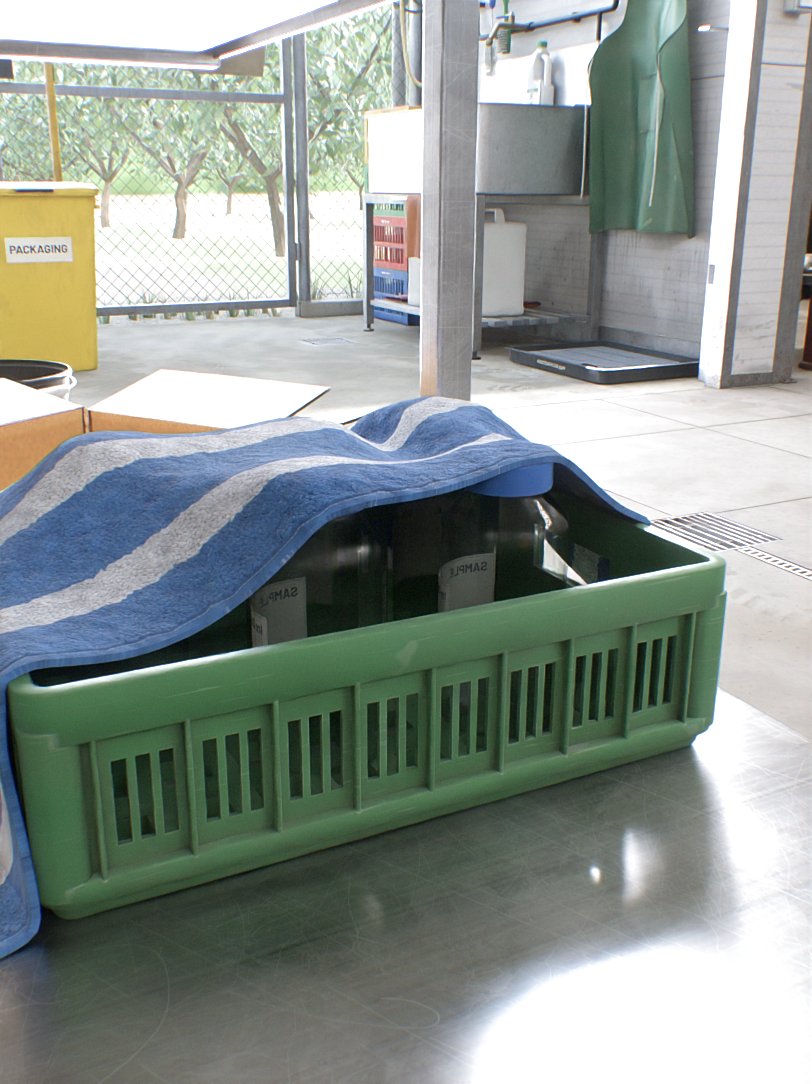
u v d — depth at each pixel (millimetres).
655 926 496
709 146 3410
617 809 590
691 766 634
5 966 470
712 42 3339
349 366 3646
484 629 549
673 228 3543
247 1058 420
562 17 3923
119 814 562
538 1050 425
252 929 494
